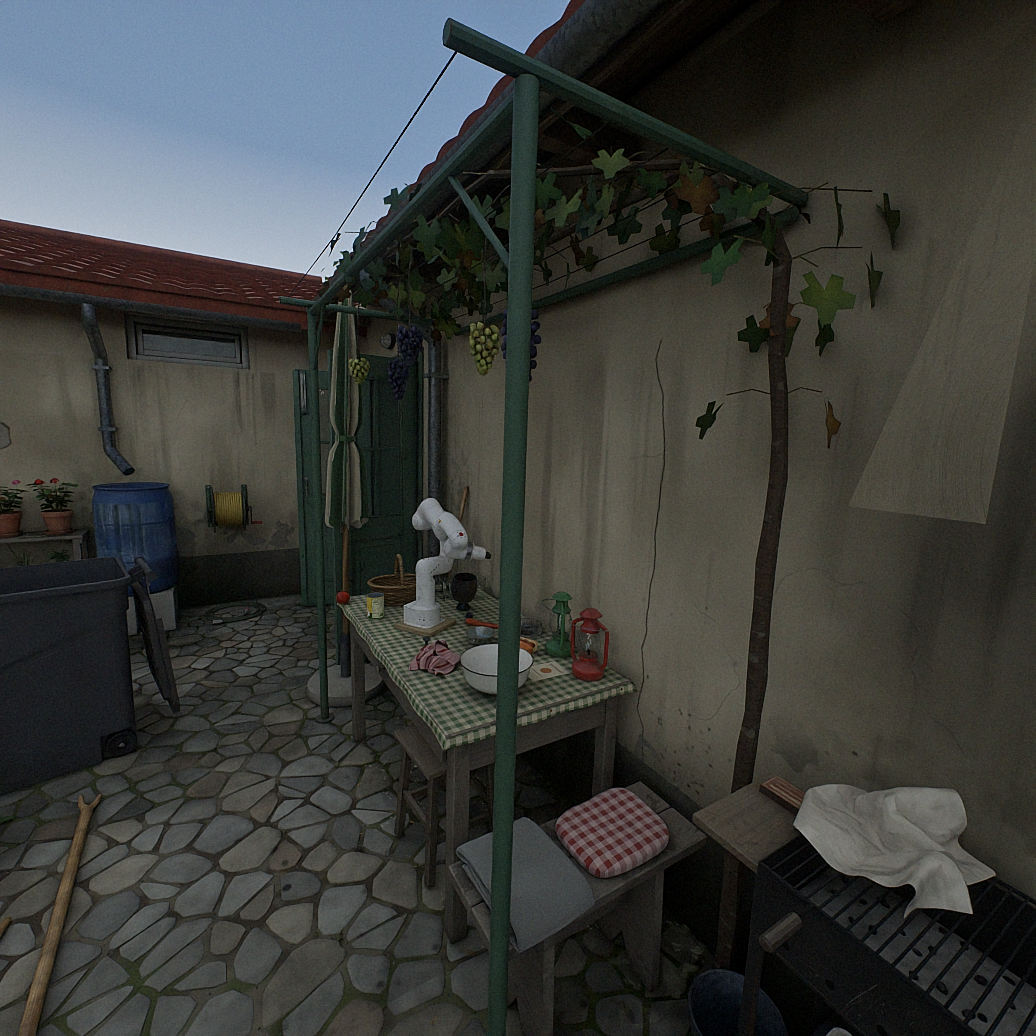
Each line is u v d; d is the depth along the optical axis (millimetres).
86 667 2299
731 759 1505
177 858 1888
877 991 809
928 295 1036
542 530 2292
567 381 2072
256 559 4656
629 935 1550
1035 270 902
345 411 2800
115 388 3945
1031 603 932
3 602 2066
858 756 1202
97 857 1880
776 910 952
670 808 1599
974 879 935
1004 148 927
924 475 1059
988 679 990
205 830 2021
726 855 1382
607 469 1896
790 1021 1390
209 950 1567
